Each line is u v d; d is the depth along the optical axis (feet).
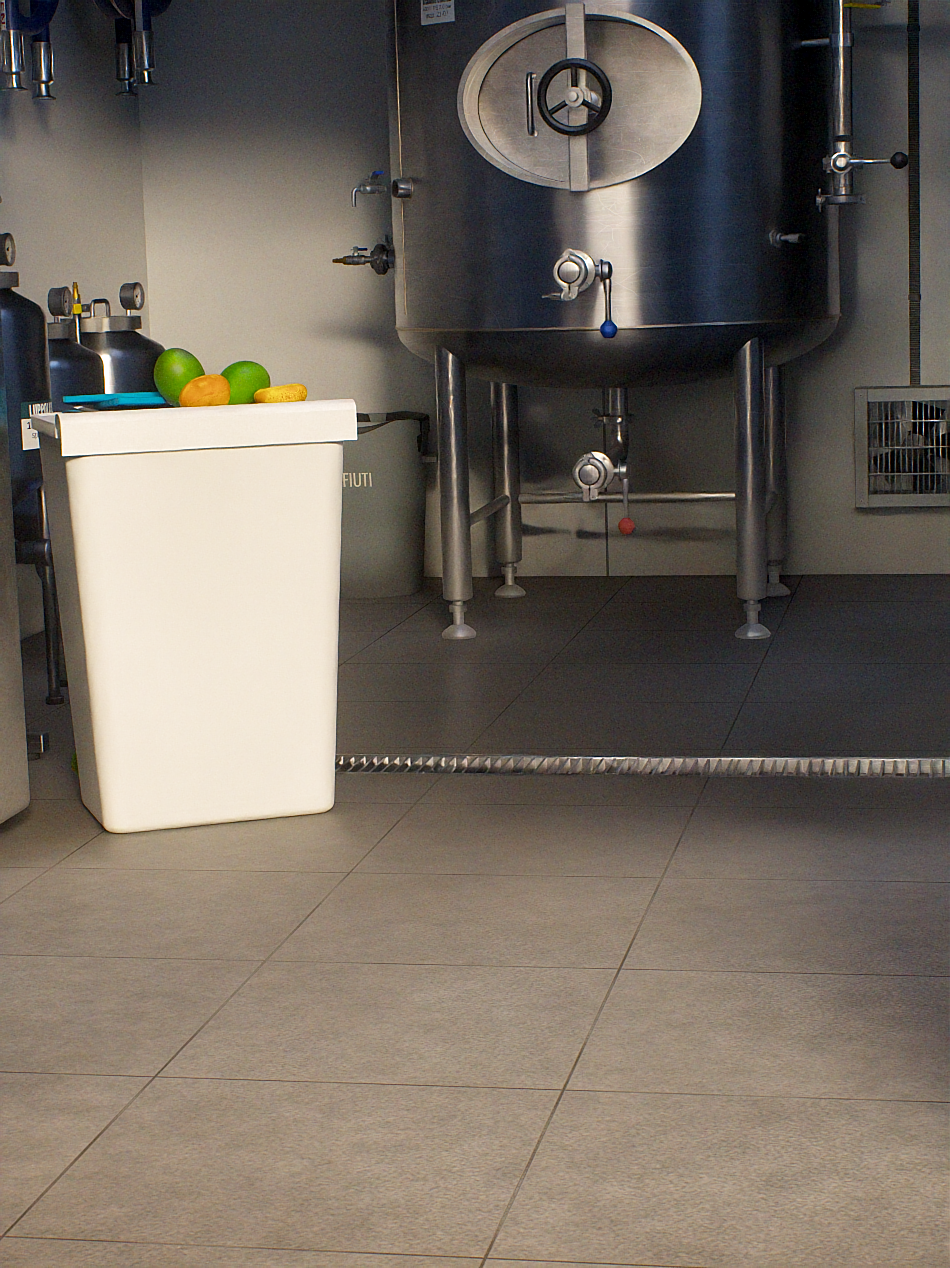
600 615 17.616
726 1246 6.549
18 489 14.090
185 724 11.399
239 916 9.948
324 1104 7.732
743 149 15.847
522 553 19.784
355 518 18.703
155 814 11.432
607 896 10.075
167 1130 7.547
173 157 19.809
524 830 11.250
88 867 10.822
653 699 14.346
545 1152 7.266
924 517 19.166
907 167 18.789
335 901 10.130
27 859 11.001
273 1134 7.484
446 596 16.752
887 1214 6.728
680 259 15.790
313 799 11.661
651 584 19.111
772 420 18.093
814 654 15.705
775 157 16.002
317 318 19.796
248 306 19.883
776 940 9.372
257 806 11.580
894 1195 6.859
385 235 17.792
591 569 19.703
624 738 13.252
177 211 19.870
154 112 19.781
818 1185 6.949
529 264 15.888
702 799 11.758
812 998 8.648
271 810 11.605
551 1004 8.673
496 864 10.651
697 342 15.942
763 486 16.283
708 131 15.727
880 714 13.689
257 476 11.292
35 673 15.913
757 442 16.210
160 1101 7.807
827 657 15.579
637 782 12.170
